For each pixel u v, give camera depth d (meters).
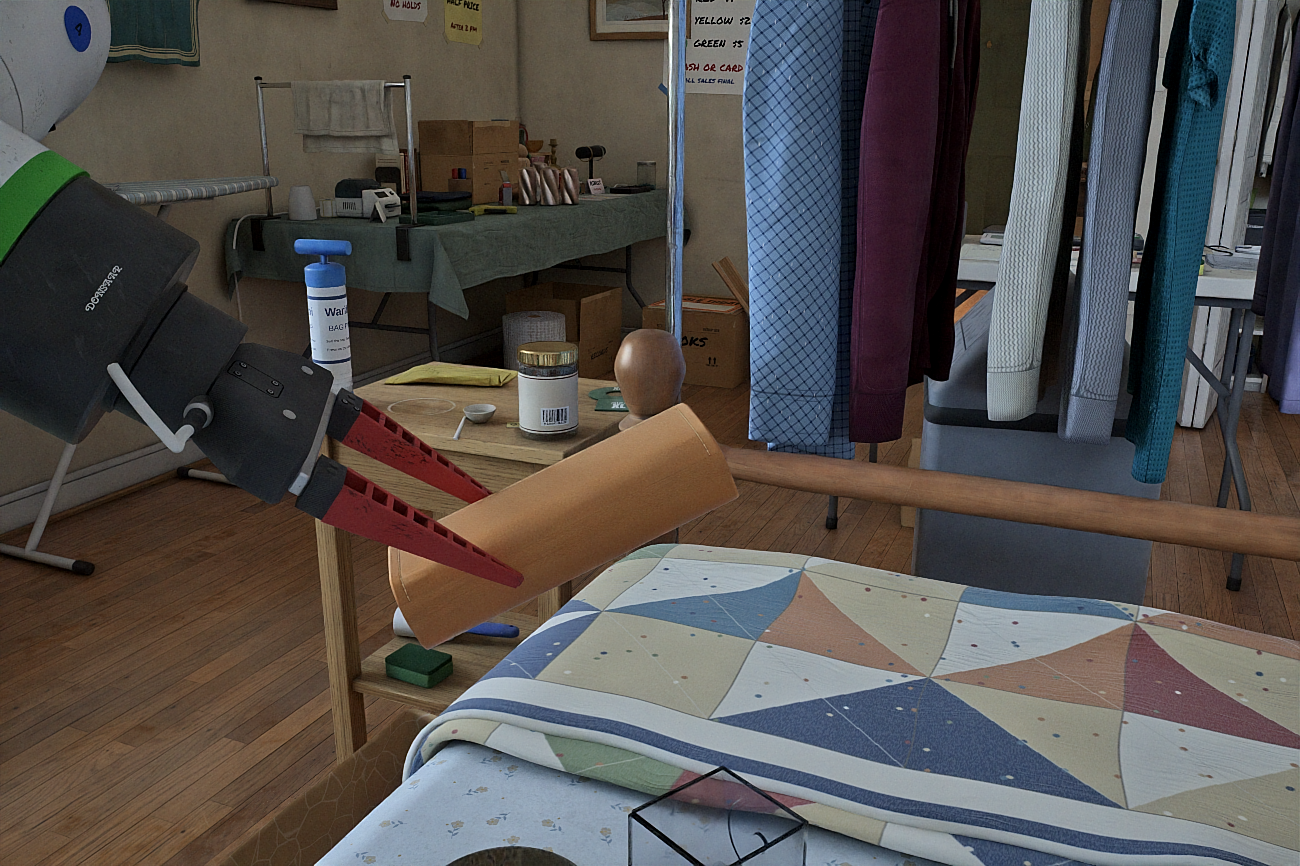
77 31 0.507
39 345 0.408
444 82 4.395
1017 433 1.734
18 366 0.410
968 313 1.999
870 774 0.796
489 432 1.546
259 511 3.032
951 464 1.773
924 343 1.404
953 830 0.738
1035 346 1.161
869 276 1.214
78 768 1.848
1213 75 1.039
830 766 0.805
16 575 2.603
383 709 2.044
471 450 1.517
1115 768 0.805
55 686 2.108
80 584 2.559
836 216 1.231
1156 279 1.128
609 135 4.818
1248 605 2.502
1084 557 1.766
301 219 3.363
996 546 1.794
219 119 3.337
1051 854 0.719
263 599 2.493
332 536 1.689
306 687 2.118
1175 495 3.221
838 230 1.238
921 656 0.969
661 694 0.904
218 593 2.521
